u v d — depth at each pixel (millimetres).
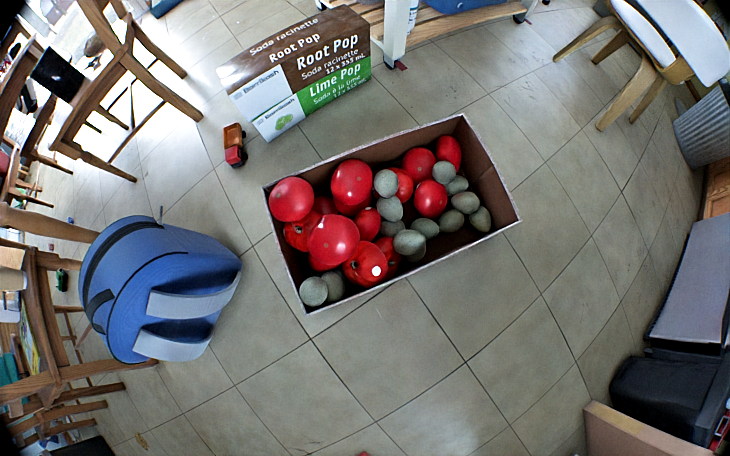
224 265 566
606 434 440
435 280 680
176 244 413
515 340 648
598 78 815
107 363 419
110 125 804
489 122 756
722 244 337
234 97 519
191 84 809
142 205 727
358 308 671
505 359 640
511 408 612
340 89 742
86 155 463
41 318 236
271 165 737
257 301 675
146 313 334
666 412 266
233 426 608
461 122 610
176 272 395
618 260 677
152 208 724
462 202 637
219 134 761
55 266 362
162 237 392
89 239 480
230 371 640
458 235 695
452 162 643
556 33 859
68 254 700
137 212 723
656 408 318
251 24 859
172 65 721
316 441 605
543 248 689
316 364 647
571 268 677
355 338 658
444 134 669
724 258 302
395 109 763
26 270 239
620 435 368
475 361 642
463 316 663
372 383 637
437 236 695
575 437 570
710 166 623
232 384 633
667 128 789
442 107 764
